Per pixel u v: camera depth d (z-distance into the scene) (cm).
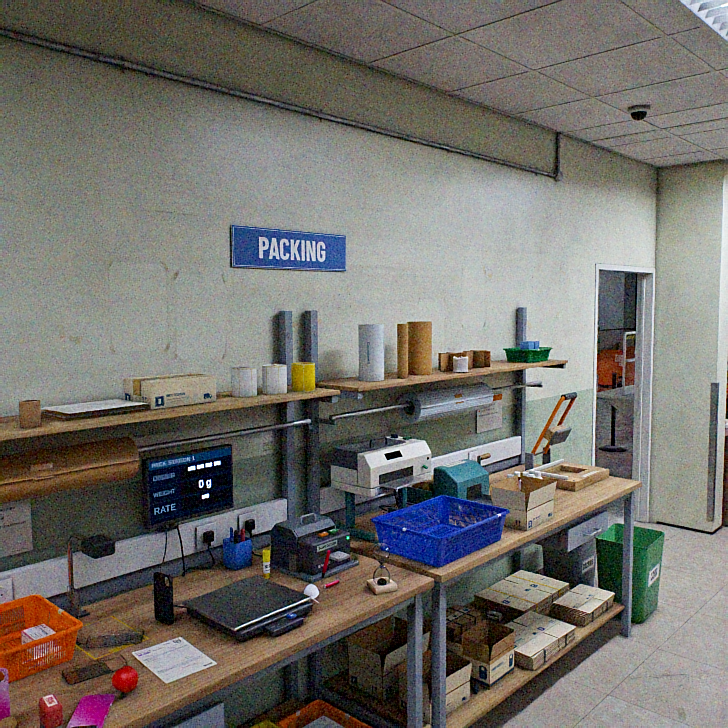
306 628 211.7
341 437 319.2
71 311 226.3
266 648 199.6
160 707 170.9
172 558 252.7
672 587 454.3
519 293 423.6
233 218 270.0
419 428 360.2
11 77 209.5
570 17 266.4
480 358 358.4
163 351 251.1
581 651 371.9
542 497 309.0
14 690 178.7
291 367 268.7
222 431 271.5
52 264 221.1
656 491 584.4
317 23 270.3
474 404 356.4
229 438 274.0
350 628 223.9
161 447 234.0
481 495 337.1
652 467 585.3
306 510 305.8
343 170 311.2
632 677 345.7
